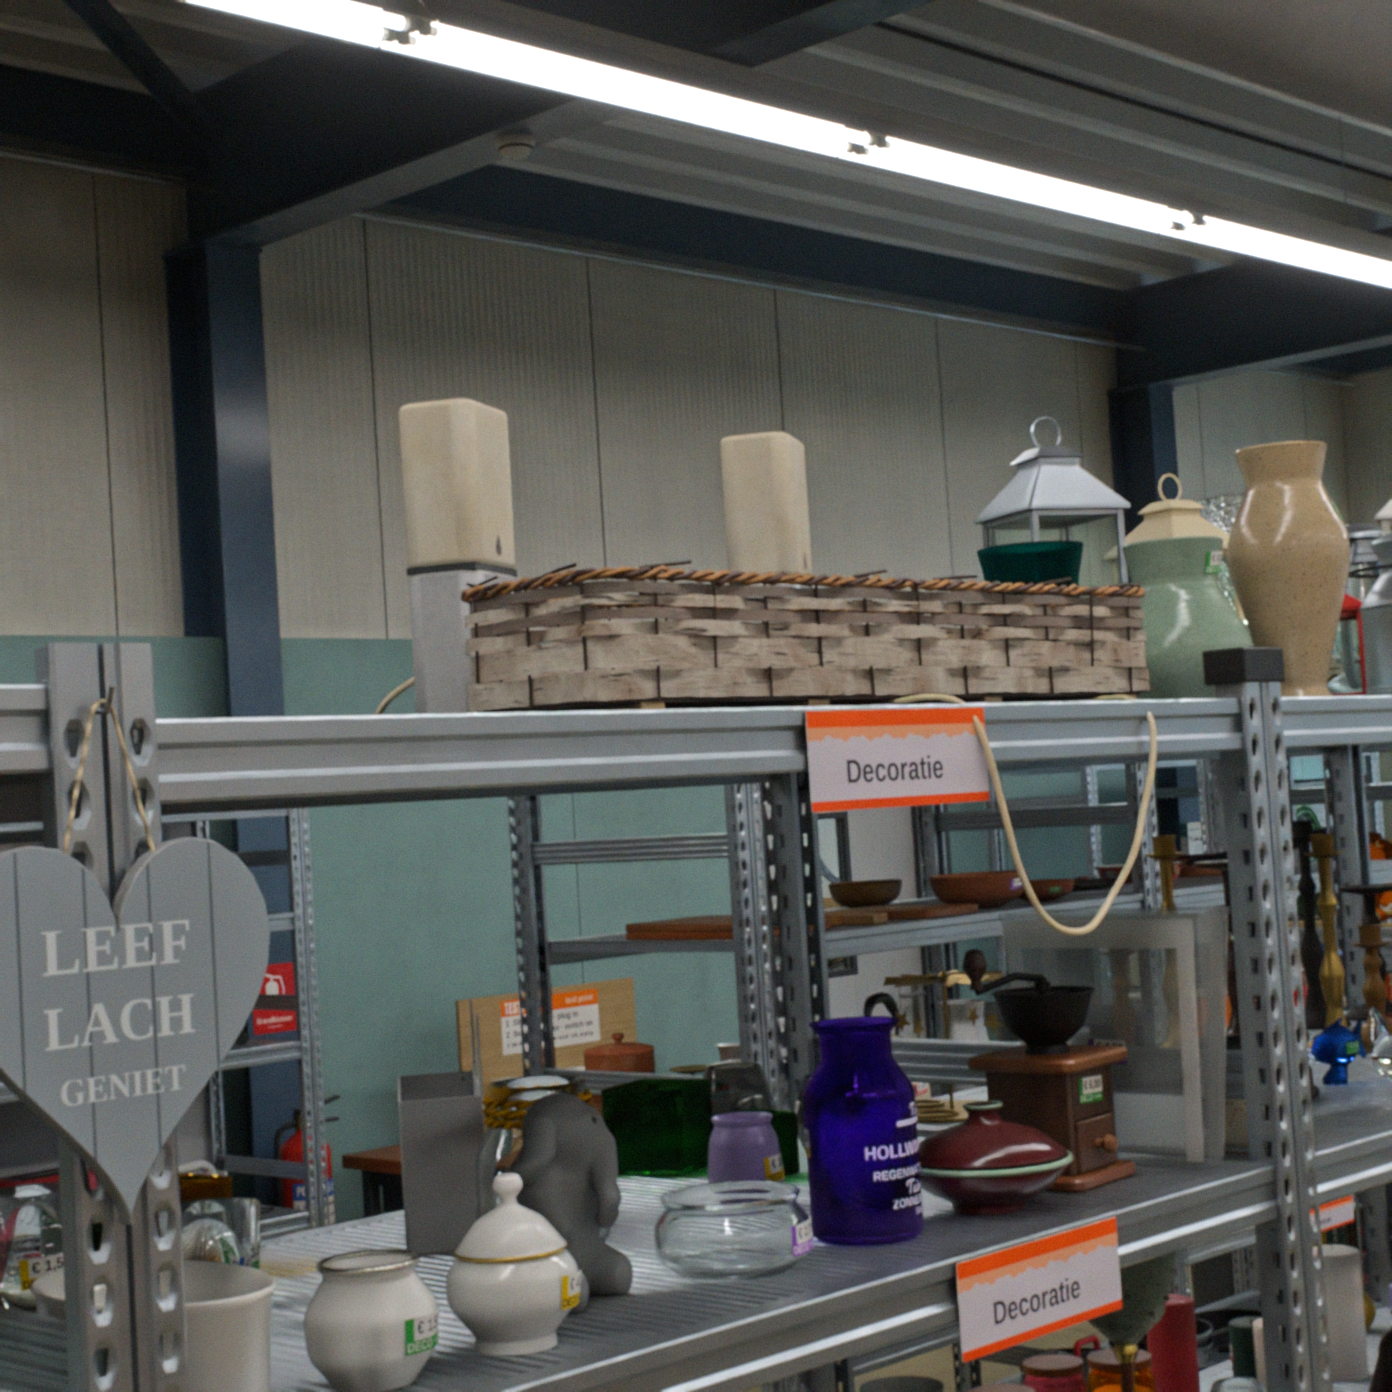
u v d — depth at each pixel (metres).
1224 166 8.540
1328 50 4.402
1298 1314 2.086
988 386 10.013
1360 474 12.110
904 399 9.595
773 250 8.901
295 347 7.409
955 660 1.904
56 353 6.796
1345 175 9.076
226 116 6.996
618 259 8.231
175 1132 1.281
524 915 4.433
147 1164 1.250
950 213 9.184
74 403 6.825
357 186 6.444
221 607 7.047
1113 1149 2.036
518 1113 1.820
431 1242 1.912
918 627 1.872
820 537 9.154
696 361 8.724
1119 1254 1.909
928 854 5.335
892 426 9.526
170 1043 1.266
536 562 8.073
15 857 1.209
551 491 8.149
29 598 6.673
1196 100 7.811
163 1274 1.479
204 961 1.285
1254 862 2.097
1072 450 2.763
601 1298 1.693
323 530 7.432
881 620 1.840
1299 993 2.132
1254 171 8.643
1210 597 2.391
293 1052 6.307
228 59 6.781
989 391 10.015
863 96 7.482
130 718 1.279
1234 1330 2.961
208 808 2.010
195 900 1.284
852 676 1.815
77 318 6.854
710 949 4.146
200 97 6.964
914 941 4.348
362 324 7.608
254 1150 6.802
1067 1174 2.022
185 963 1.276
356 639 7.405
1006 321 10.122
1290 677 2.491
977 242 9.771
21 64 6.639
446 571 1.867
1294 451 2.484
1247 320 10.237
